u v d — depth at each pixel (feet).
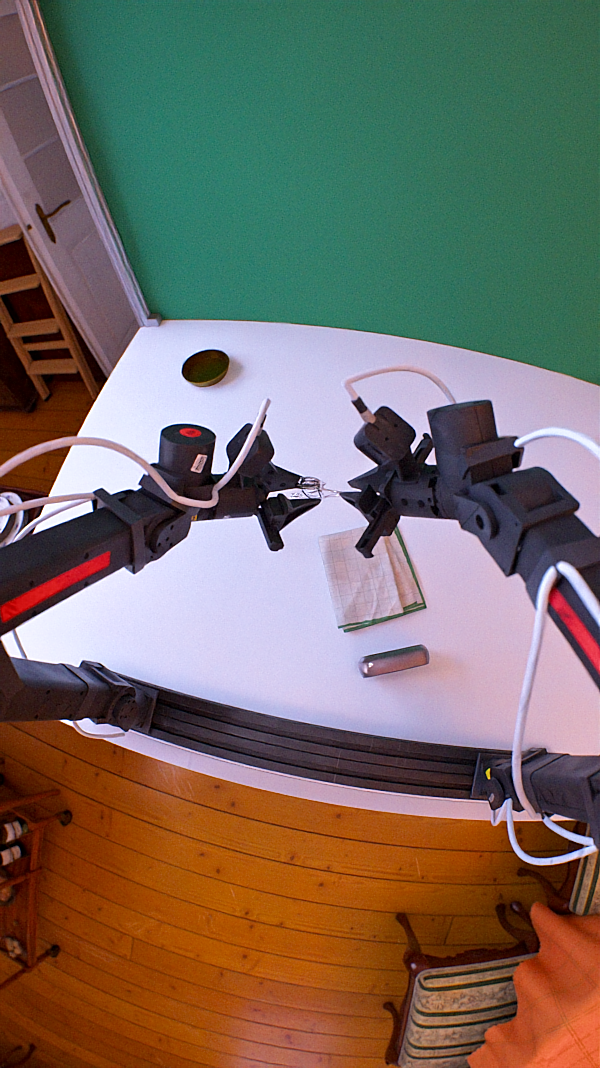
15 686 0.833
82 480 2.514
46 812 4.015
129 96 1.209
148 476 1.365
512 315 2.426
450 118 1.266
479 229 1.886
